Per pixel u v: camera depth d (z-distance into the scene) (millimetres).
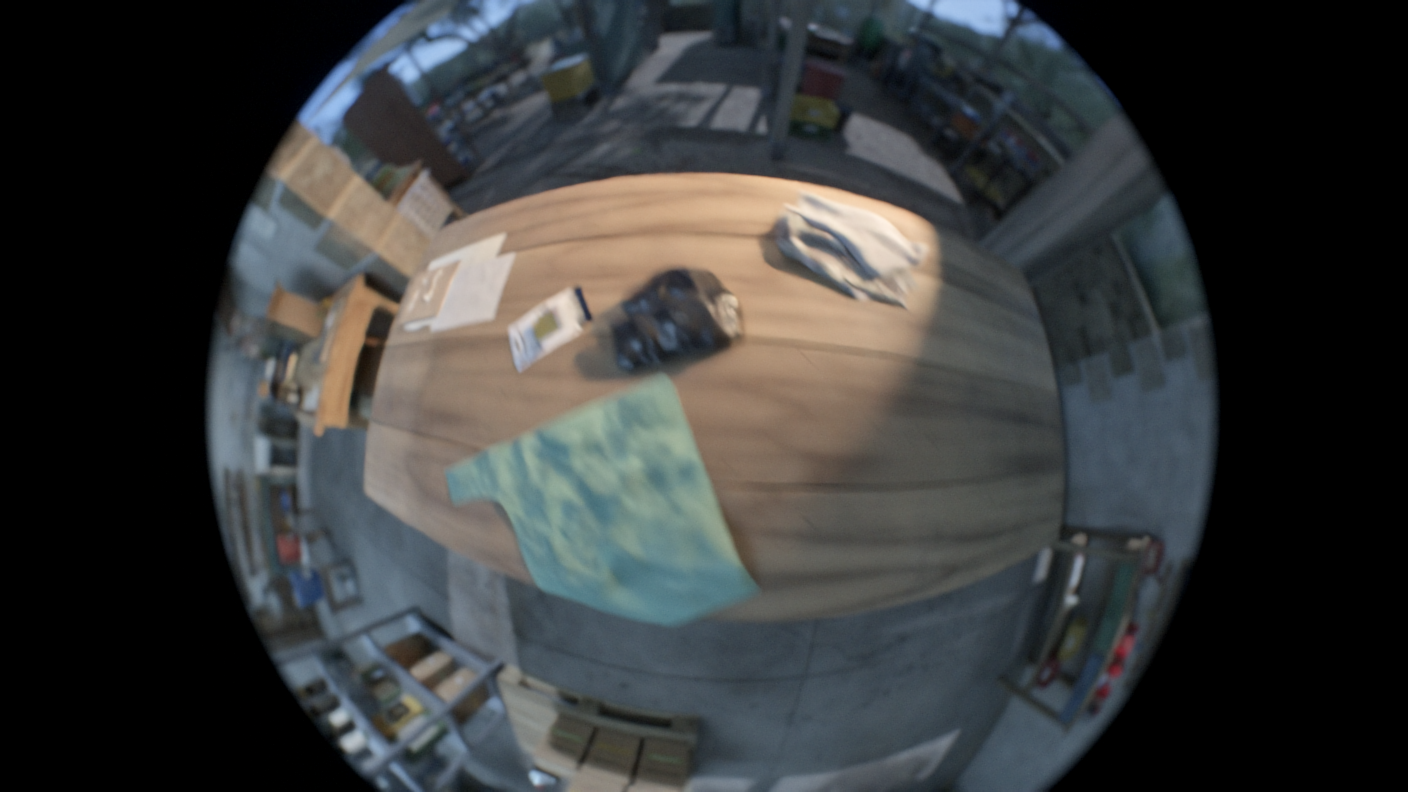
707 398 321
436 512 289
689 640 941
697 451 310
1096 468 714
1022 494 286
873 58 2204
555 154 1562
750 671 902
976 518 284
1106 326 603
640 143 1525
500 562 280
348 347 464
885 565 279
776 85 1868
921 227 385
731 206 381
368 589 840
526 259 369
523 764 615
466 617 908
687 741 694
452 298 359
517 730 643
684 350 311
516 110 2045
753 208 380
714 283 320
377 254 422
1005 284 369
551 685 838
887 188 1438
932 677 814
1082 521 749
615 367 329
